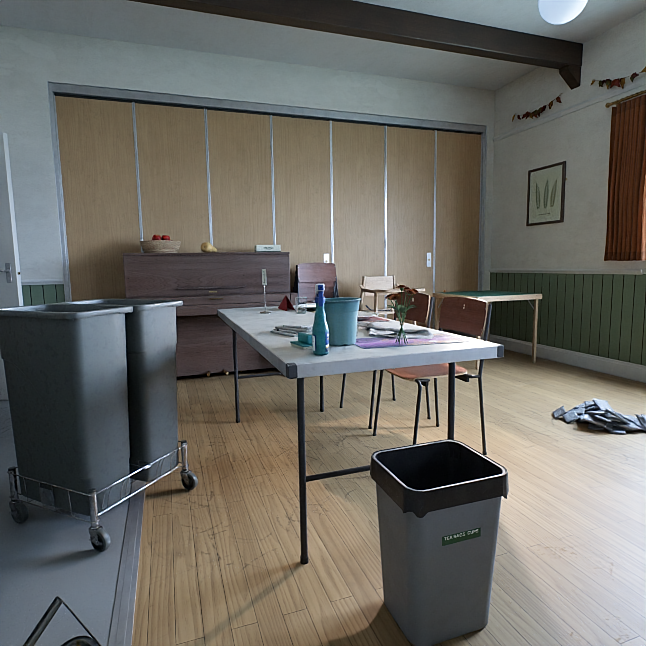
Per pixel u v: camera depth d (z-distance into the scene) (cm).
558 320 451.0
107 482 168.5
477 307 239.7
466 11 353.8
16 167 374.7
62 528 177.2
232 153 434.6
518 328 503.1
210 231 435.2
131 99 400.6
